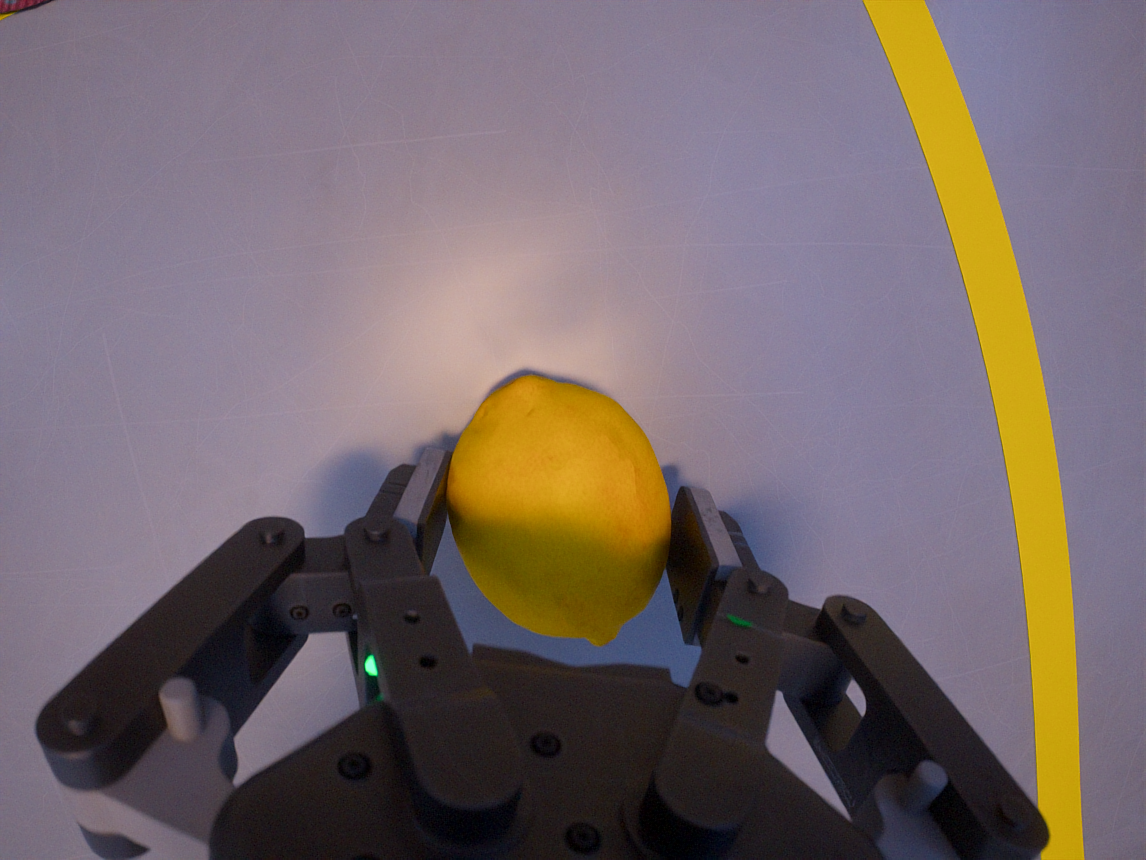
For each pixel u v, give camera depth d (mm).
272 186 163
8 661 176
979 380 188
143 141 157
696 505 145
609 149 169
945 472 191
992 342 186
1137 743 221
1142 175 183
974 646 202
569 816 66
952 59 172
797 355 181
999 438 191
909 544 194
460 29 161
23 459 167
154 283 164
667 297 176
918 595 197
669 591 189
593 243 172
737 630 94
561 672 89
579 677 88
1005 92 175
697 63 167
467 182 167
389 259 169
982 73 173
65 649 177
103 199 159
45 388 165
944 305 183
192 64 155
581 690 86
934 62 171
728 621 96
